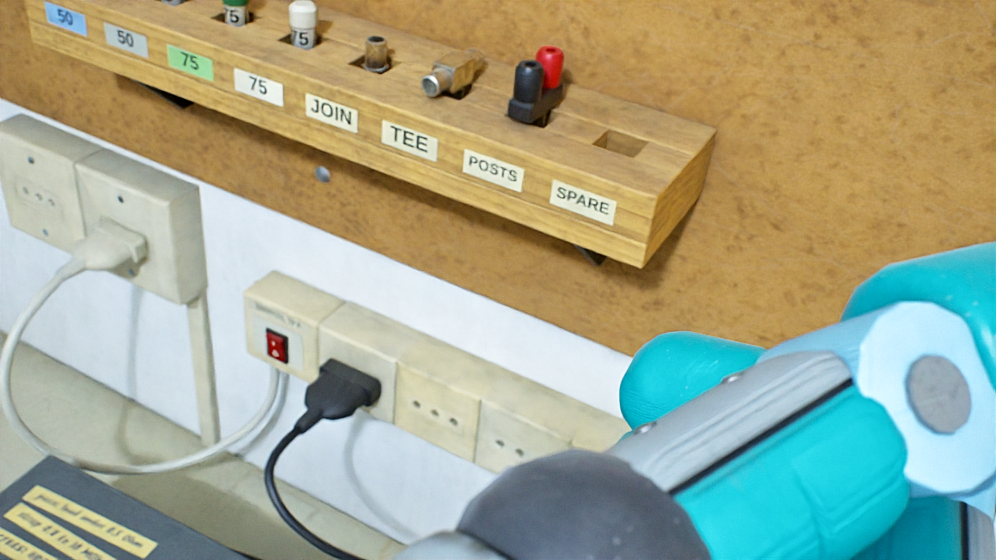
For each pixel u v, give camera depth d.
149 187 0.652
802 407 0.080
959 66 0.374
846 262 0.435
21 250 0.812
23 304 0.853
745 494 0.075
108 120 0.645
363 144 0.443
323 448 0.732
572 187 0.398
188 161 0.625
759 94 0.418
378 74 0.450
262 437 0.766
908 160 0.400
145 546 0.580
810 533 0.076
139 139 0.639
